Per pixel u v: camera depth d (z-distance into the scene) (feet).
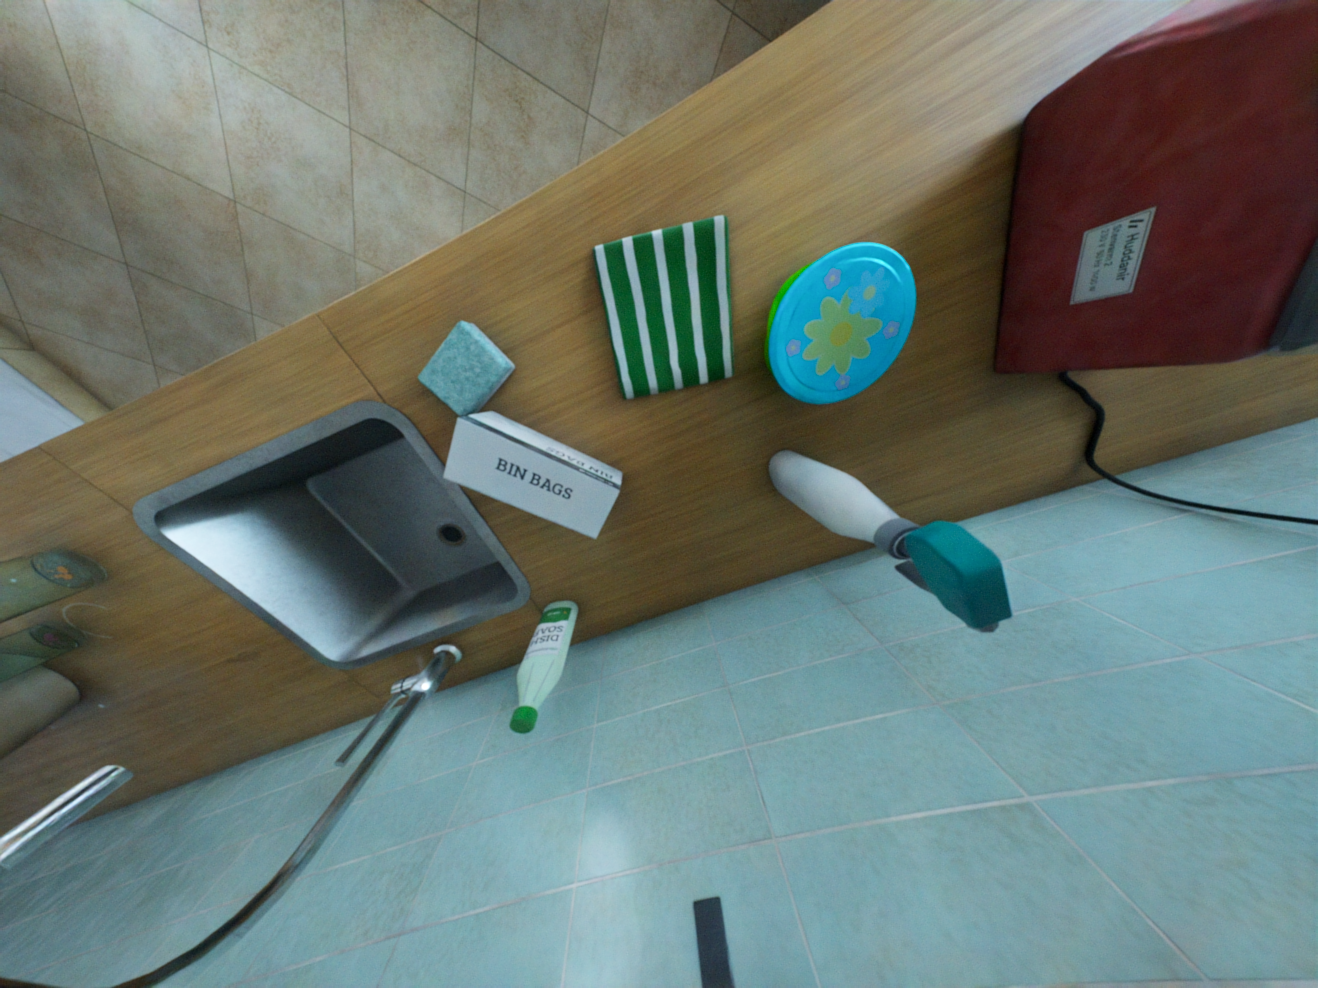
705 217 1.029
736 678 1.264
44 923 1.703
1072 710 0.863
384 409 1.253
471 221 3.281
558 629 1.491
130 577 1.559
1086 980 0.593
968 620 0.679
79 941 1.521
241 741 2.094
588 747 1.264
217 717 1.990
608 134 3.041
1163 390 1.302
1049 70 0.934
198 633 1.714
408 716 1.483
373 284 1.089
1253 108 0.688
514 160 3.103
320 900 1.208
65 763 2.099
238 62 2.873
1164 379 1.285
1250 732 0.754
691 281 1.077
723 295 1.091
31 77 2.933
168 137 3.055
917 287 1.127
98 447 1.306
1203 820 0.682
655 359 1.172
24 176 3.174
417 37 2.808
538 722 1.465
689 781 1.031
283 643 1.764
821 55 0.902
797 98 0.931
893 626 1.210
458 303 1.114
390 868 1.194
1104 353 0.963
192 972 0.862
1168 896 0.630
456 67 2.872
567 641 1.468
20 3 2.783
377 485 2.014
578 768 1.210
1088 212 0.904
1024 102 0.956
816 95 0.931
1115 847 0.684
